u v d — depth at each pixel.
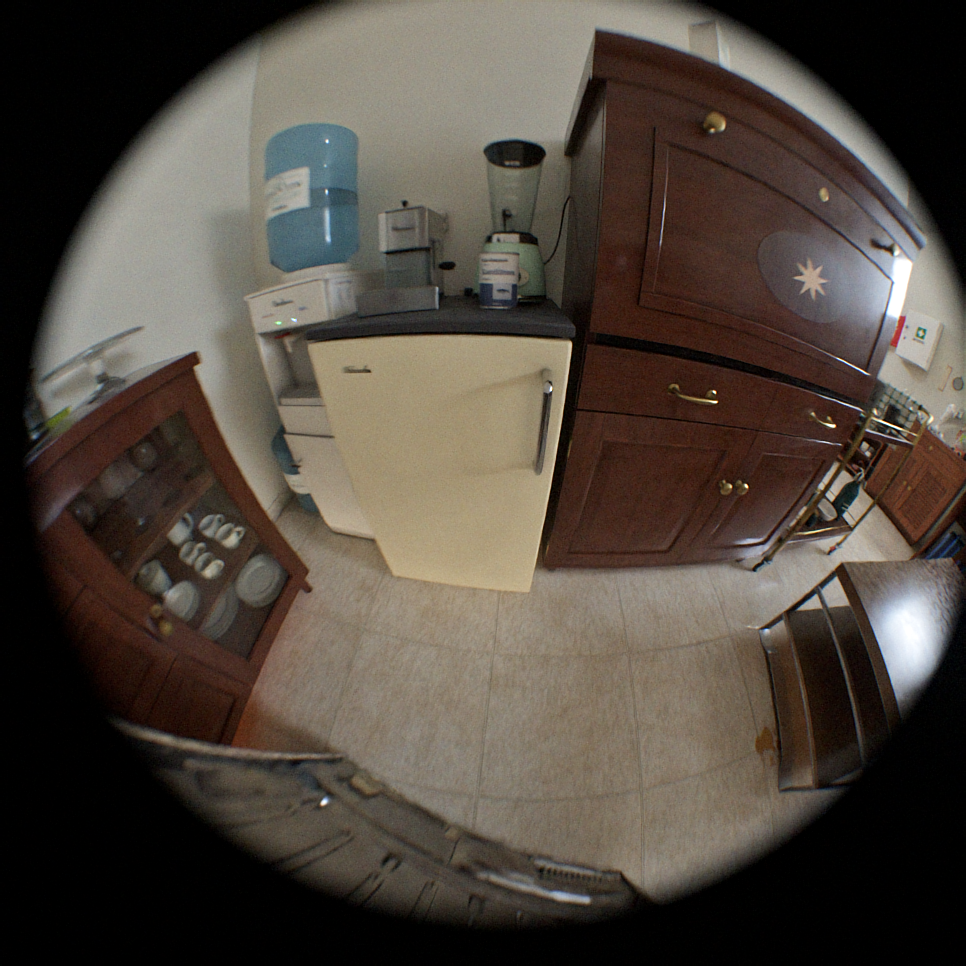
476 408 0.473
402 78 0.364
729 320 0.386
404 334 0.416
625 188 0.297
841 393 0.411
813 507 0.627
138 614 0.175
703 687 0.542
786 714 0.355
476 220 0.678
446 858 0.144
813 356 0.380
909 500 0.720
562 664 0.670
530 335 0.411
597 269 0.381
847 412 0.434
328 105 0.387
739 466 0.578
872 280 0.233
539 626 0.776
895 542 0.731
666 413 0.516
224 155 0.342
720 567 0.907
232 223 0.533
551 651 0.706
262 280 0.759
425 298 0.465
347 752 0.394
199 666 0.269
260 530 0.554
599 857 0.187
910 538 0.664
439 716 0.529
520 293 0.550
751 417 0.495
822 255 0.260
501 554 0.714
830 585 0.697
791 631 0.494
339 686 0.548
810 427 0.482
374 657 0.646
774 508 0.658
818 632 0.453
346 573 0.876
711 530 0.719
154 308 0.363
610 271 0.380
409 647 0.691
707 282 0.361
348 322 0.422
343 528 0.983
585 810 0.308
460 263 0.760
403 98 0.415
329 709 0.483
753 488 0.614
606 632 0.748
